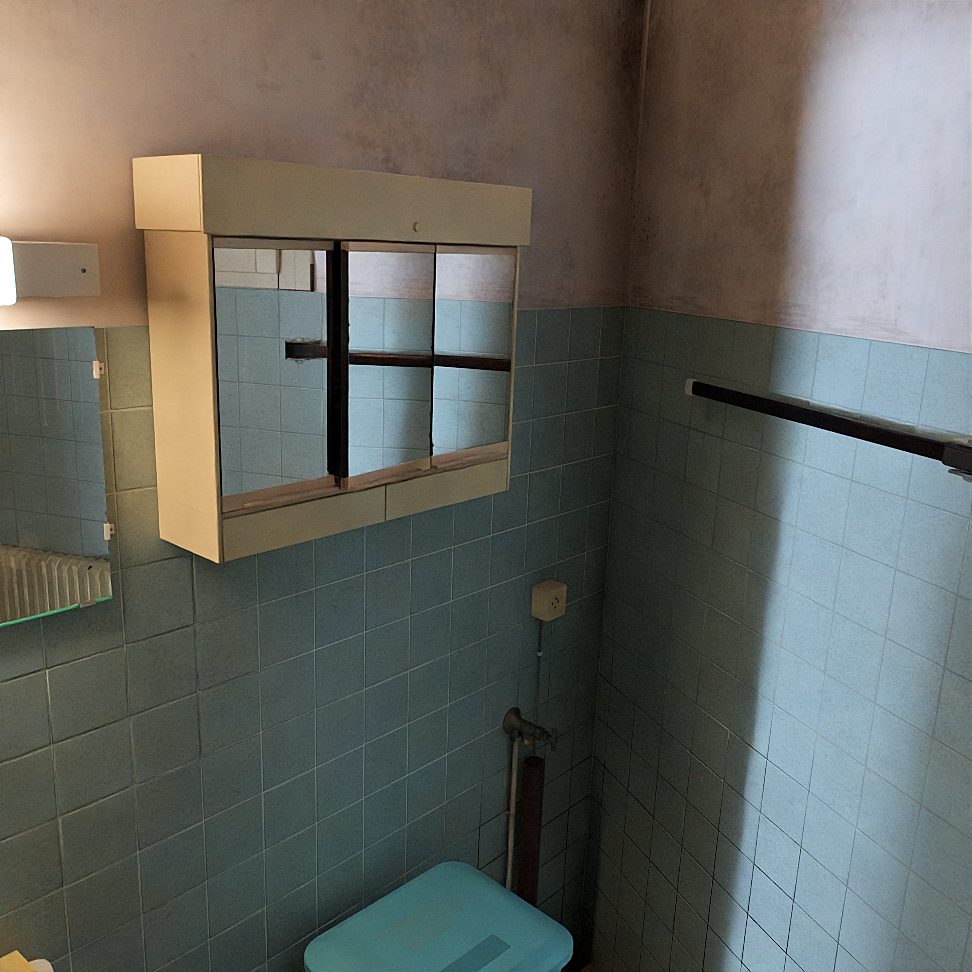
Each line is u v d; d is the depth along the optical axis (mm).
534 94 1726
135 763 1362
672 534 1953
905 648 1403
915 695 1390
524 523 1946
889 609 1427
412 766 1829
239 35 1270
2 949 1264
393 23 1457
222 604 1422
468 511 1805
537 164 1770
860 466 1461
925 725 1376
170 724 1394
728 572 1787
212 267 1135
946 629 1330
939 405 1318
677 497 1928
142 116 1193
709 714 1875
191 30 1219
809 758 1610
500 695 2000
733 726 1802
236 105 1287
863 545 1465
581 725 2272
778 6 1574
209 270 1133
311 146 1390
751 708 1748
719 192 1750
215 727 1457
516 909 1699
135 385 1250
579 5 1771
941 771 1354
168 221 1151
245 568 1441
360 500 1389
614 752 2239
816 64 1502
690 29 1800
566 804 2291
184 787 1435
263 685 1512
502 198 1474
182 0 1203
